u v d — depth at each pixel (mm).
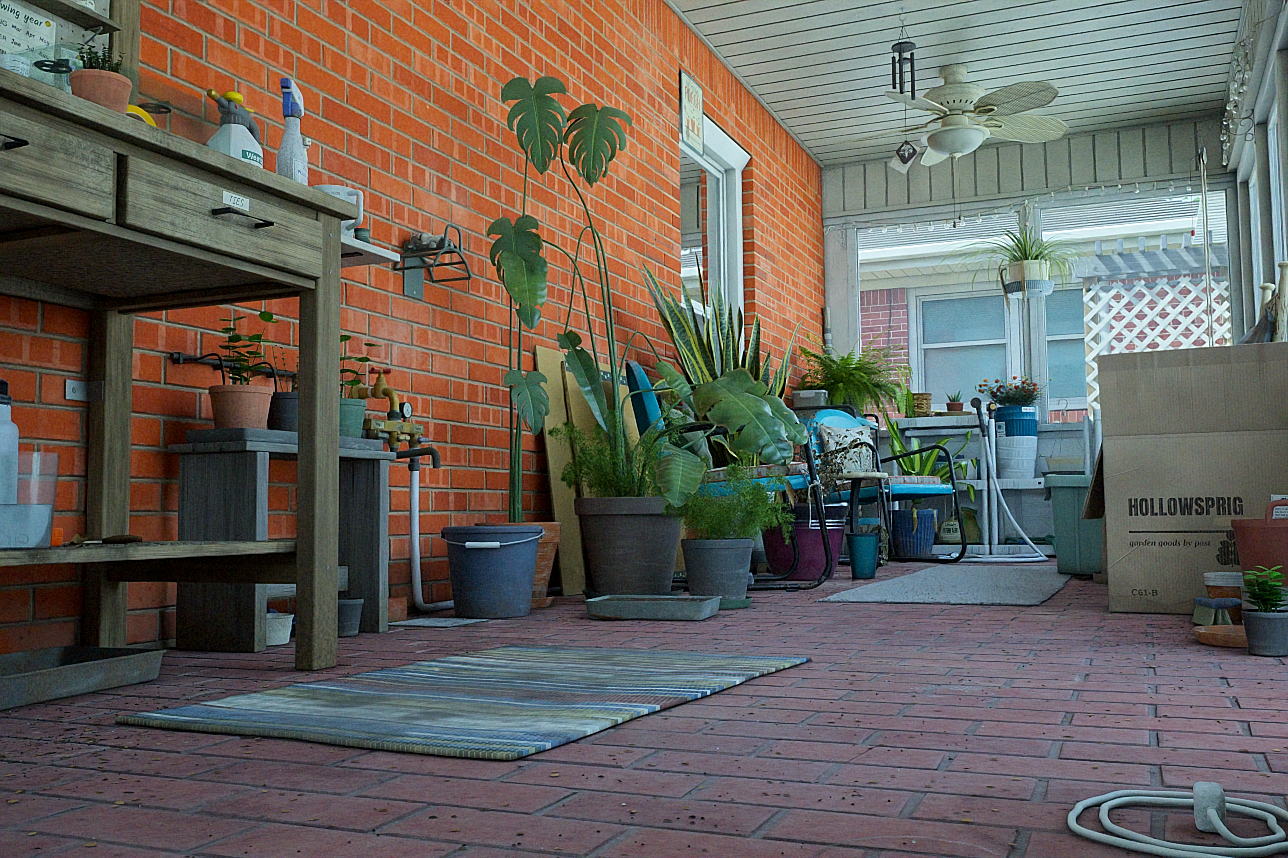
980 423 7153
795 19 5704
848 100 6830
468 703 1698
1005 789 1159
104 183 1709
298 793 1173
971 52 6130
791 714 1605
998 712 1601
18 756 1374
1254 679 1894
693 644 2490
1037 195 7537
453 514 3621
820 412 6550
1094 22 5771
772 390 5324
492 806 1112
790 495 3838
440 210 3621
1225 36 5959
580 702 1684
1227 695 1729
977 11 5629
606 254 4757
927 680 1919
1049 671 2019
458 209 3719
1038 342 7490
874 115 7083
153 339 2544
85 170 1679
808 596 3909
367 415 3244
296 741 1456
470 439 3731
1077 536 4907
